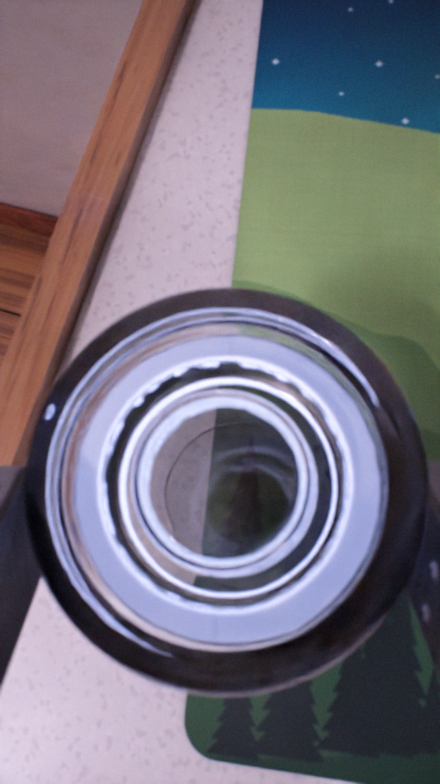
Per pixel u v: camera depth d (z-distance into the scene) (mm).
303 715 165
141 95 202
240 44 211
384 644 167
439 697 163
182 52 213
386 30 206
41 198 912
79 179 198
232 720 167
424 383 180
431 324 184
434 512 97
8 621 98
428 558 100
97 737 171
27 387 185
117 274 198
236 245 195
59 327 188
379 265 189
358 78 203
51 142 742
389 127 198
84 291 196
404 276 188
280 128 202
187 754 167
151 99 204
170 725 169
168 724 169
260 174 199
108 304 197
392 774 160
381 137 198
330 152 198
